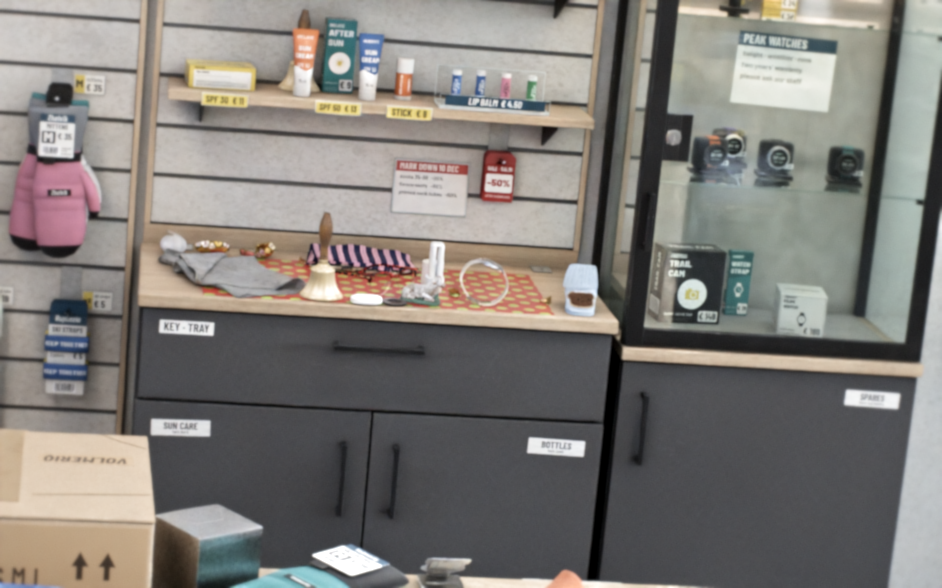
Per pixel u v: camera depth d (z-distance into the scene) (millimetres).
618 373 4435
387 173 4663
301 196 4652
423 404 4336
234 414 4295
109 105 4562
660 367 4419
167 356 4253
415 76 4624
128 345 4698
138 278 4669
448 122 4654
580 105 4691
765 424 4473
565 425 4380
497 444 4372
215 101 4402
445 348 4316
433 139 4658
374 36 4474
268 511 4347
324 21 4576
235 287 4294
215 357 4265
